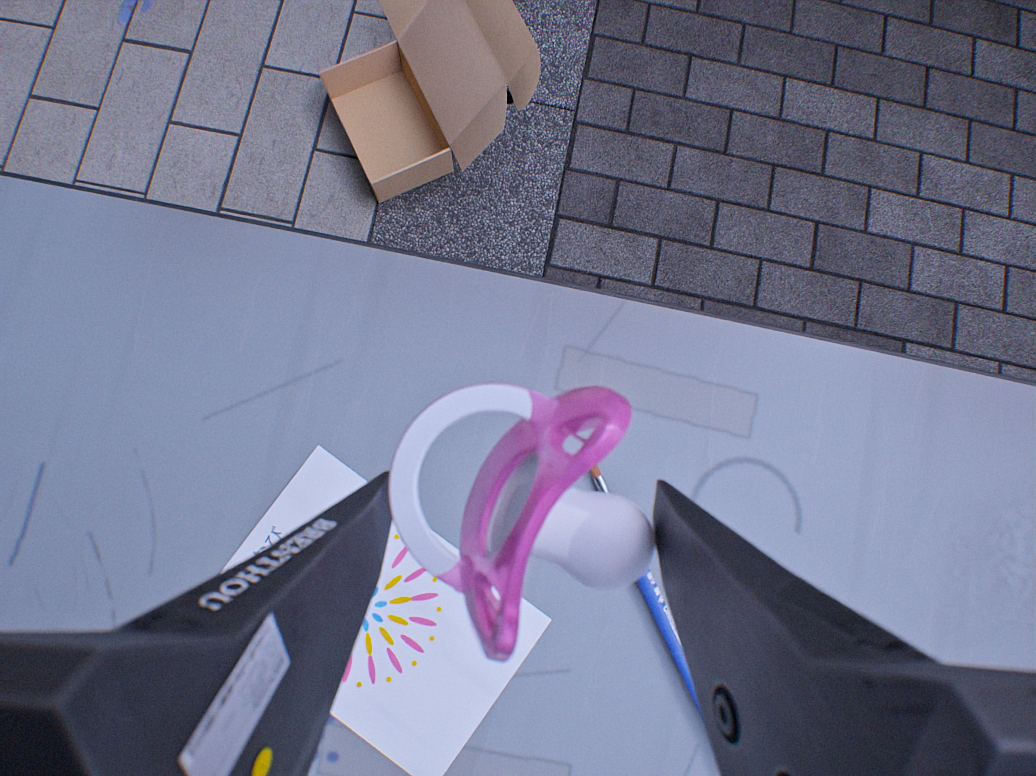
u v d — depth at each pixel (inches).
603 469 11.80
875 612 11.59
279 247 12.20
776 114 44.93
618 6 45.73
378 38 44.67
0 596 11.08
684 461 11.88
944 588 11.70
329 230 42.48
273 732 3.13
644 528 4.59
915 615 11.61
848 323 42.84
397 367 11.94
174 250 12.12
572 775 11.00
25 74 43.37
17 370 11.68
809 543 11.74
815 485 11.90
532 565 11.50
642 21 45.63
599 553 4.40
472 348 12.04
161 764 2.28
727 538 3.81
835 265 43.41
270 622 3.00
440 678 11.12
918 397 12.22
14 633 2.26
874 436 12.08
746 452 11.94
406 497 4.61
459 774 10.94
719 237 43.40
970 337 43.04
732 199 43.85
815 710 2.60
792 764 2.79
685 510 4.22
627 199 43.54
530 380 12.00
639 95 44.74
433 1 38.41
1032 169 45.11
